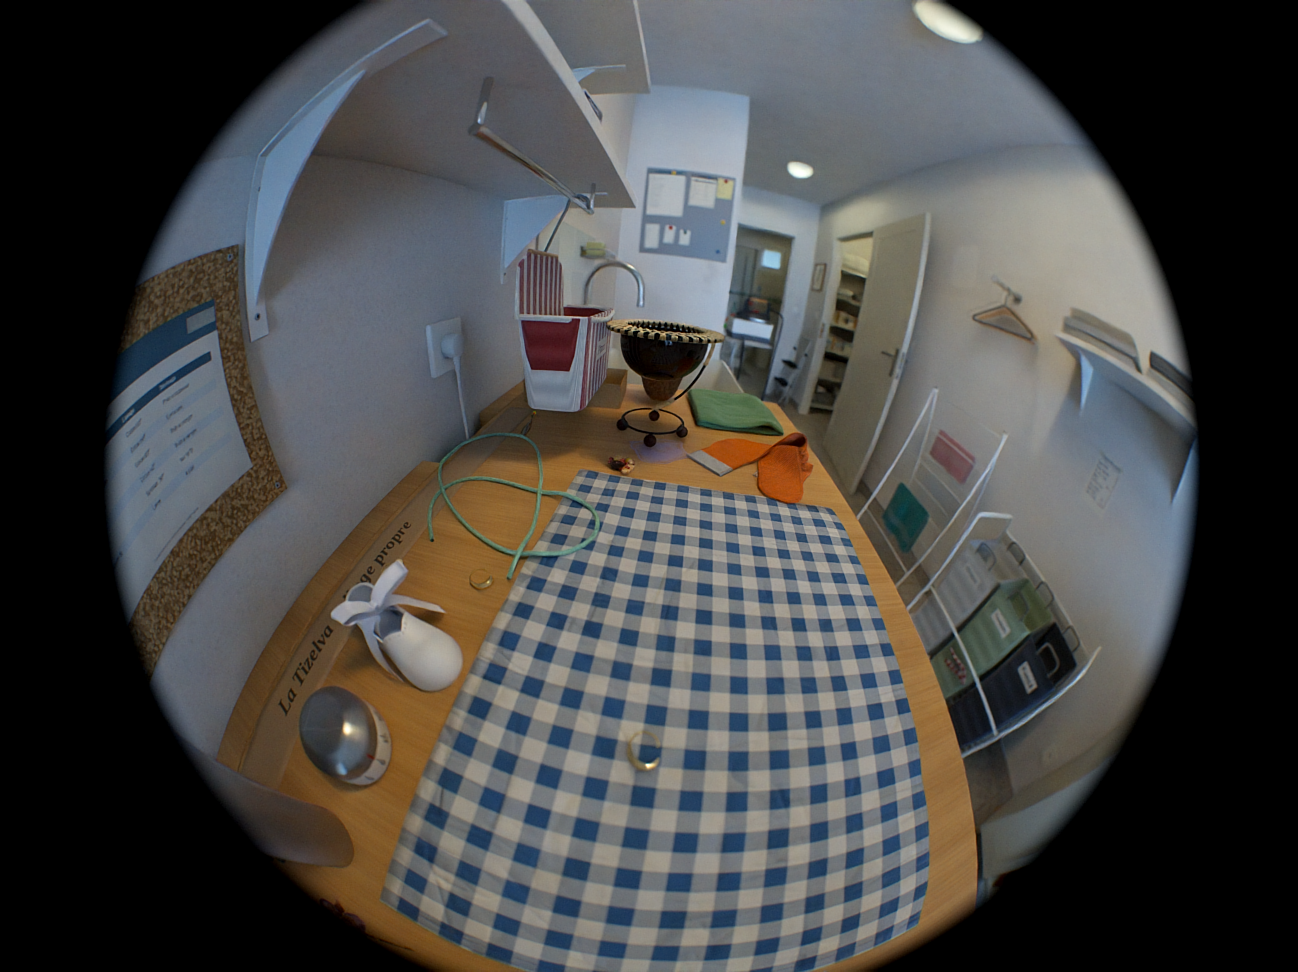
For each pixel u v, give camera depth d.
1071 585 0.393
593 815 0.112
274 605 0.140
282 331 0.139
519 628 0.219
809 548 0.330
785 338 3.574
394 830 0.060
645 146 1.252
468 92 0.100
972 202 0.724
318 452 0.215
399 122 0.102
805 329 3.362
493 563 0.278
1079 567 0.373
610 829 0.105
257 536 0.132
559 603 0.248
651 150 1.266
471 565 0.270
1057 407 0.548
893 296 1.576
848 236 2.197
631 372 1.372
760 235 4.548
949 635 0.817
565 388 0.409
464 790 0.105
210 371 0.065
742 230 4.539
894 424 1.803
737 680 0.202
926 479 1.454
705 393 0.703
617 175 0.351
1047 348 0.559
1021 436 0.771
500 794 0.111
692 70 0.805
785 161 1.788
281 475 0.161
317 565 0.210
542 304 0.431
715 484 0.431
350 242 0.182
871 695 0.178
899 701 0.167
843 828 0.090
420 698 0.153
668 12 0.349
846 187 1.888
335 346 0.214
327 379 0.213
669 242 1.576
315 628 0.158
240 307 0.081
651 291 1.746
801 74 0.633
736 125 1.122
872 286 1.879
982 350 0.983
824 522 0.368
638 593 0.268
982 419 1.026
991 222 0.657
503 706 0.164
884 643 0.220
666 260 1.641
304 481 0.197
